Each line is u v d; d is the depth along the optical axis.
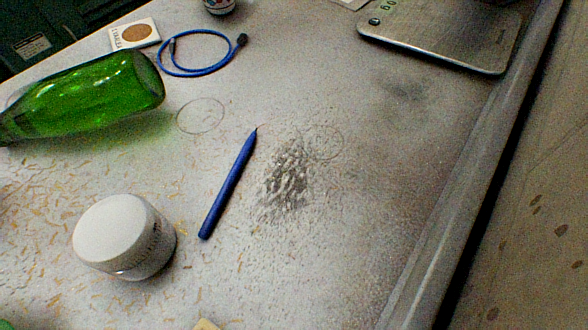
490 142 0.254
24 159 0.342
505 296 0.139
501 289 0.146
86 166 0.335
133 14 0.514
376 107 0.375
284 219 0.292
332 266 0.266
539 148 0.203
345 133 0.352
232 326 0.241
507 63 0.392
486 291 0.161
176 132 0.360
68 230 0.292
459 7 0.468
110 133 0.361
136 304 0.252
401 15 0.460
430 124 0.357
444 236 0.209
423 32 0.433
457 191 0.255
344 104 0.379
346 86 0.398
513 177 0.223
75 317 0.248
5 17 1.197
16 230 0.293
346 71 0.415
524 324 0.114
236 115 0.373
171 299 0.254
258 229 0.287
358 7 0.503
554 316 0.100
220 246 0.279
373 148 0.339
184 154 0.341
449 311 0.199
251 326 0.241
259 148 0.343
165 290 0.258
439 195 0.303
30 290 0.261
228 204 0.303
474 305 0.166
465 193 0.227
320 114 0.371
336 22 0.485
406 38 0.426
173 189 0.315
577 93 0.191
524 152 0.231
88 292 0.259
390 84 0.398
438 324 0.206
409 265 0.265
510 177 0.230
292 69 0.421
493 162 0.242
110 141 0.354
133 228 0.228
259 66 0.426
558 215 0.133
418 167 0.323
